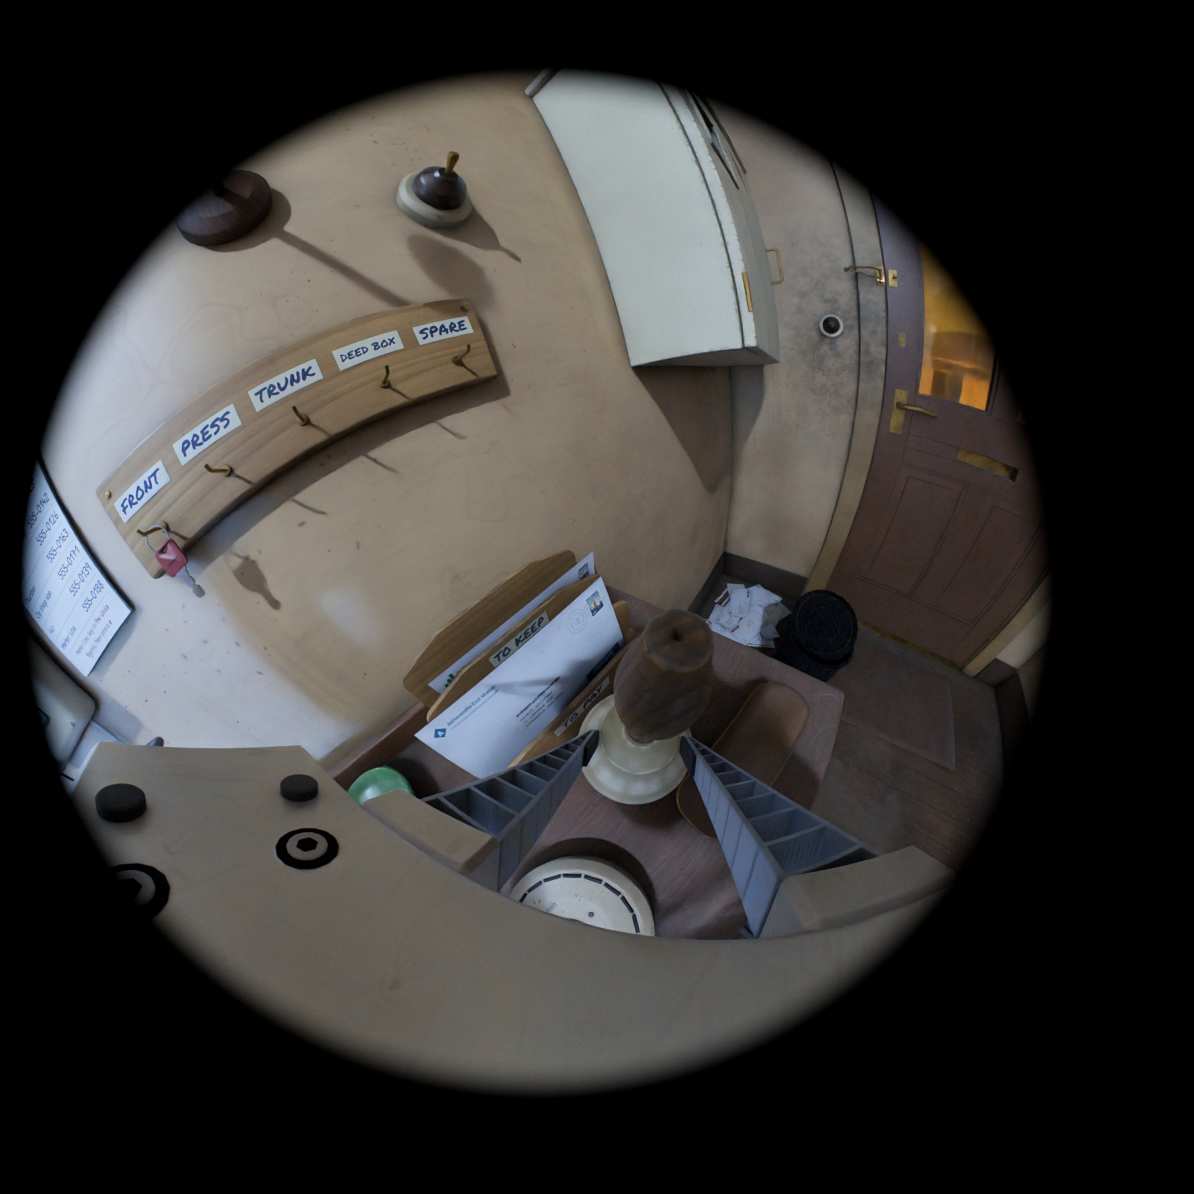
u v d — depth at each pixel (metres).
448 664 0.245
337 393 0.142
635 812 0.163
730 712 0.198
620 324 0.303
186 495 0.086
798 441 0.633
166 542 0.076
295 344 0.102
